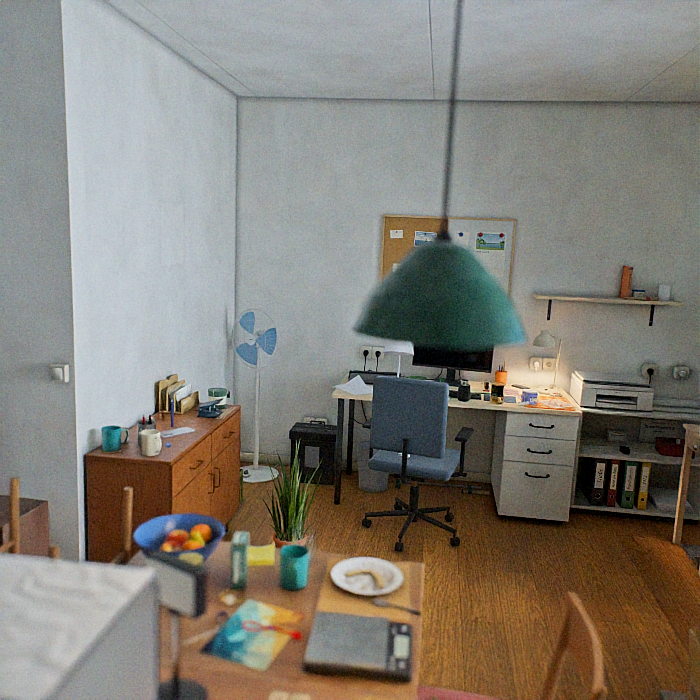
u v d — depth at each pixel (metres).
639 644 2.955
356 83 4.065
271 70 3.840
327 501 4.357
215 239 4.360
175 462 2.872
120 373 3.166
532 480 4.090
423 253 1.217
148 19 3.026
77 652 0.968
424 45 3.222
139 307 3.320
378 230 4.640
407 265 1.221
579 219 4.451
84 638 1.001
